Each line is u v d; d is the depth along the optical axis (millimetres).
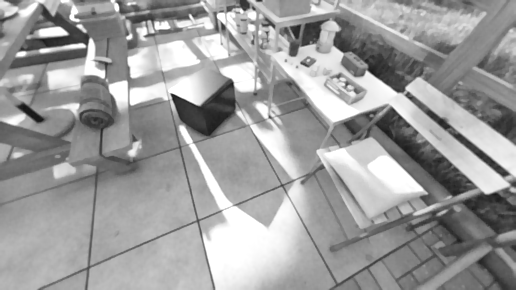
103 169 1423
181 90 1437
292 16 1187
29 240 1142
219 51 2467
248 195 1313
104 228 1178
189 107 1430
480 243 903
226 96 1542
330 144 1580
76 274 1042
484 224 1123
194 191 1326
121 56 1541
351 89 1009
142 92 1962
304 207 1266
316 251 1111
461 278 1049
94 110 991
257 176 1400
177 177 1389
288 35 2473
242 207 1263
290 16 1187
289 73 1157
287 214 1238
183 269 1054
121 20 1869
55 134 1569
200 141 1588
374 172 863
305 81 1110
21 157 1009
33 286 1013
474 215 1152
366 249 1121
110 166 1312
